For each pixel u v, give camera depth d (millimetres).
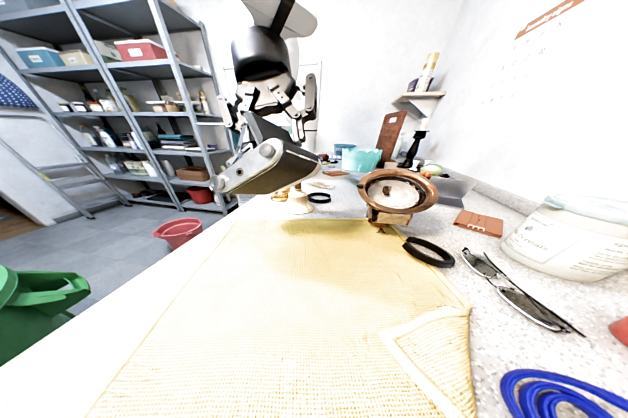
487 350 155
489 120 604
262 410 119
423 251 283
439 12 986
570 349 157
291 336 162
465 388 120
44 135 1579
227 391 128
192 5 1191
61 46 1544
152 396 124
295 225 352
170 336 160
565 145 378
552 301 202
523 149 467
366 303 195
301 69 1279
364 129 1434
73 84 1685
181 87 1175
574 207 205
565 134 381
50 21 1201
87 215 1796
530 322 179
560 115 397
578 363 148
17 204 1513
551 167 396
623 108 306
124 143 1747
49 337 159
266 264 249
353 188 590
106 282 1092
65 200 1773
